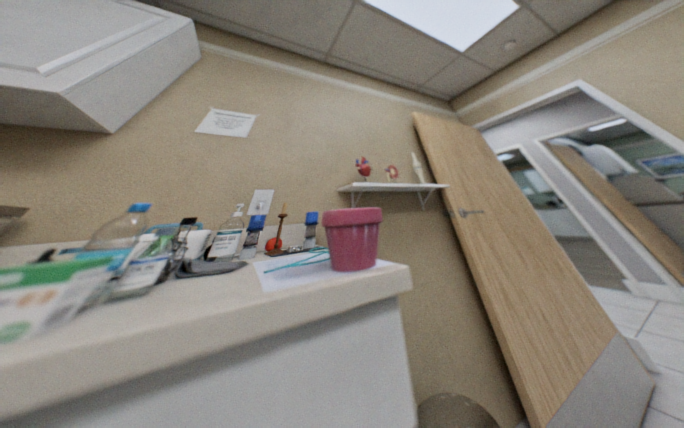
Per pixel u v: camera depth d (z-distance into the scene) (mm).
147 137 770
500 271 942
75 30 646
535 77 1773
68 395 153
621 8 1416
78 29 653
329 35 1562
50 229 523
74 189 591
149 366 176
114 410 168
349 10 1383
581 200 2203
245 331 213
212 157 827
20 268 207
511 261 1019
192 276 378
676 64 1136
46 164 600
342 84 1708
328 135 1216
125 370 170
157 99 890
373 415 228
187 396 186
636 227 1981
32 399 147
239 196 773
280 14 1377
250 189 808
